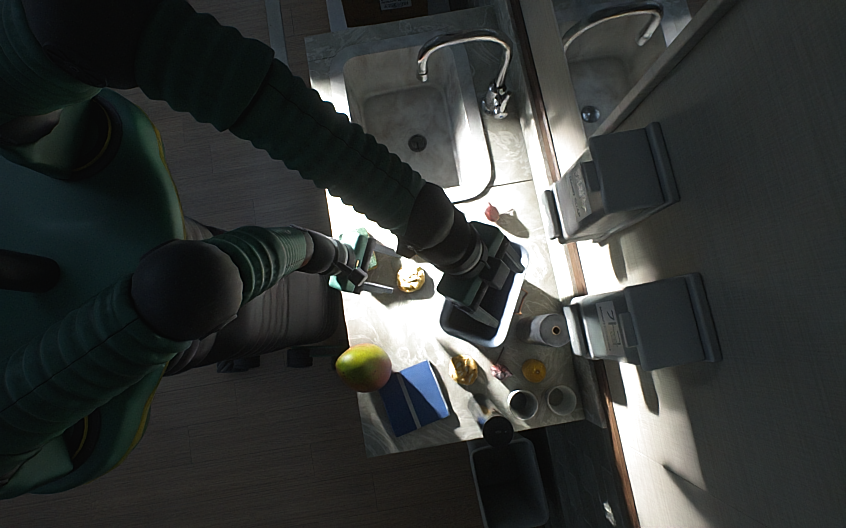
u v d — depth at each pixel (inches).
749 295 16.65
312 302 46.90
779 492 16.84
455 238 19.53
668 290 19.46
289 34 77.06
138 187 22.98
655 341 19.16
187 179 73.73
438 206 17.39
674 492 24.89
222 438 67.74
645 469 28.11
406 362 37.11
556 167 34.21
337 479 66.58
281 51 76.42
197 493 66.68
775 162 14.46
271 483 66.68
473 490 65.98
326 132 13.88
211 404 68.52
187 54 11.59
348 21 55.92
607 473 35.17
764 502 17.76
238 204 72.90
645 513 29.22
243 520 66.01
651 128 20.24
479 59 40.81
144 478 67.14
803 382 14.87
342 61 40.89
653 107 20.60
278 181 73.33
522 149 39.51
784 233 14.60
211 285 14.41
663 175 19.94
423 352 37.20
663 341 19.16
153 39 11.27
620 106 22.21
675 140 19.42
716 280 18.36
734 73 15.48
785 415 15.90
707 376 20.09
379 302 37.85
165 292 13.77
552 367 36.81
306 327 46.13
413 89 46.34
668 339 19.17
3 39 12.43
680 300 19.39
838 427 13.83
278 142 13.66
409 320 37.59
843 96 11.90
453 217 18.41
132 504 66.65
